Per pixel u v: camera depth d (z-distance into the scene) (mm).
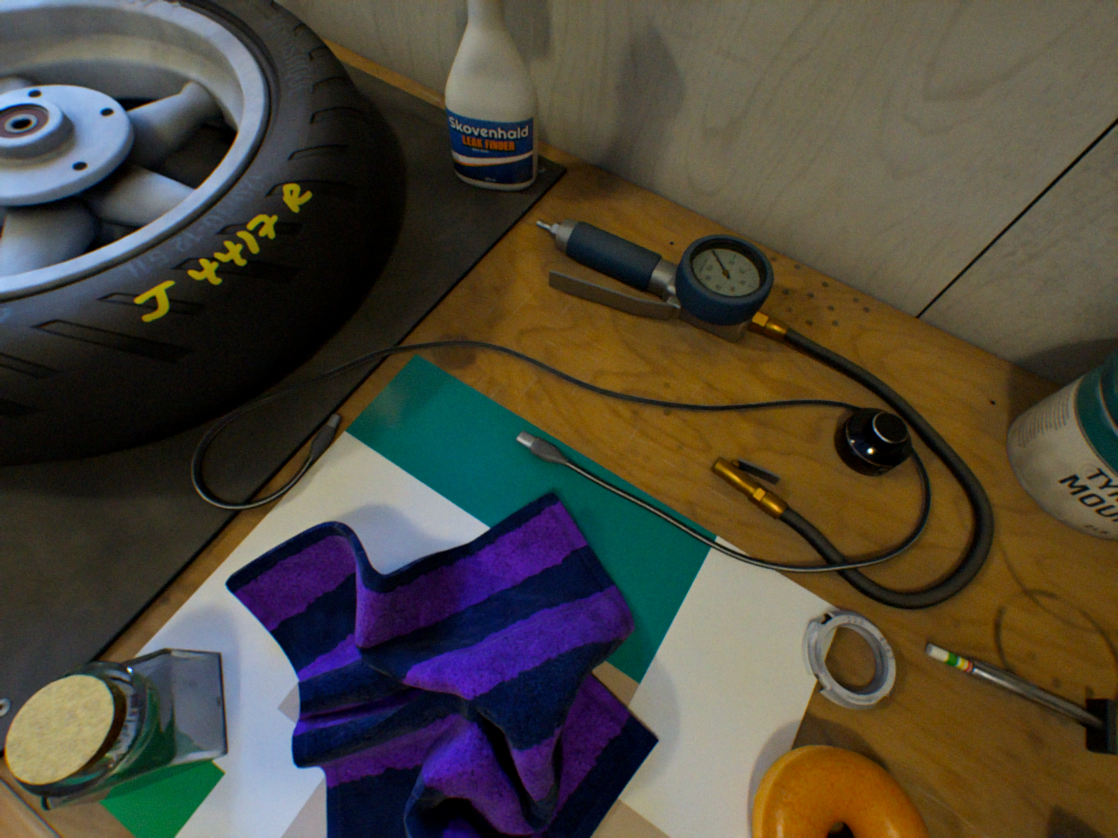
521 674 290
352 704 311
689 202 539
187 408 364
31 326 299
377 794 310
